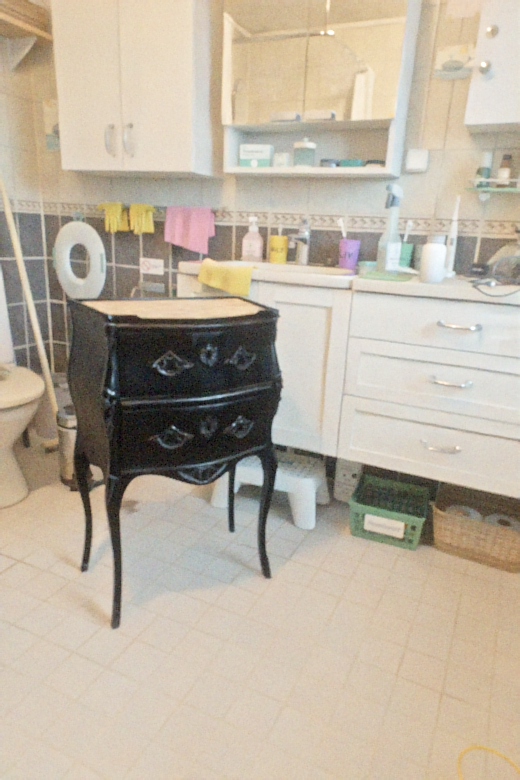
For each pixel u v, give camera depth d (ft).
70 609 4.758
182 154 6.356
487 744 3.728
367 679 4.182
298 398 5.770
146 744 3.587
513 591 5.322
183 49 6.052
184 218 7.214
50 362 9.158
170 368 4.117
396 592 5.197
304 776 3.436
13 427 5.923
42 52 7.807
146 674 4.121
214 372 4.261
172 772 3.419
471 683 4.209
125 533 5.932
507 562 5.583
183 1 5.927
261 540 5.192
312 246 6.795
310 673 4.206
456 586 5.340
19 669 4.121
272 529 6.155
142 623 4.631
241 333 4.362
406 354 5.145
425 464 5.323
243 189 7.006
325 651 4.430
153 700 3.907
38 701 3.864
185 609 4.818
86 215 8.167
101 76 6.567
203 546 5.763
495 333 4.772
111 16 6.327
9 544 5.651
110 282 8.274
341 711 3.897
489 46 5.105
